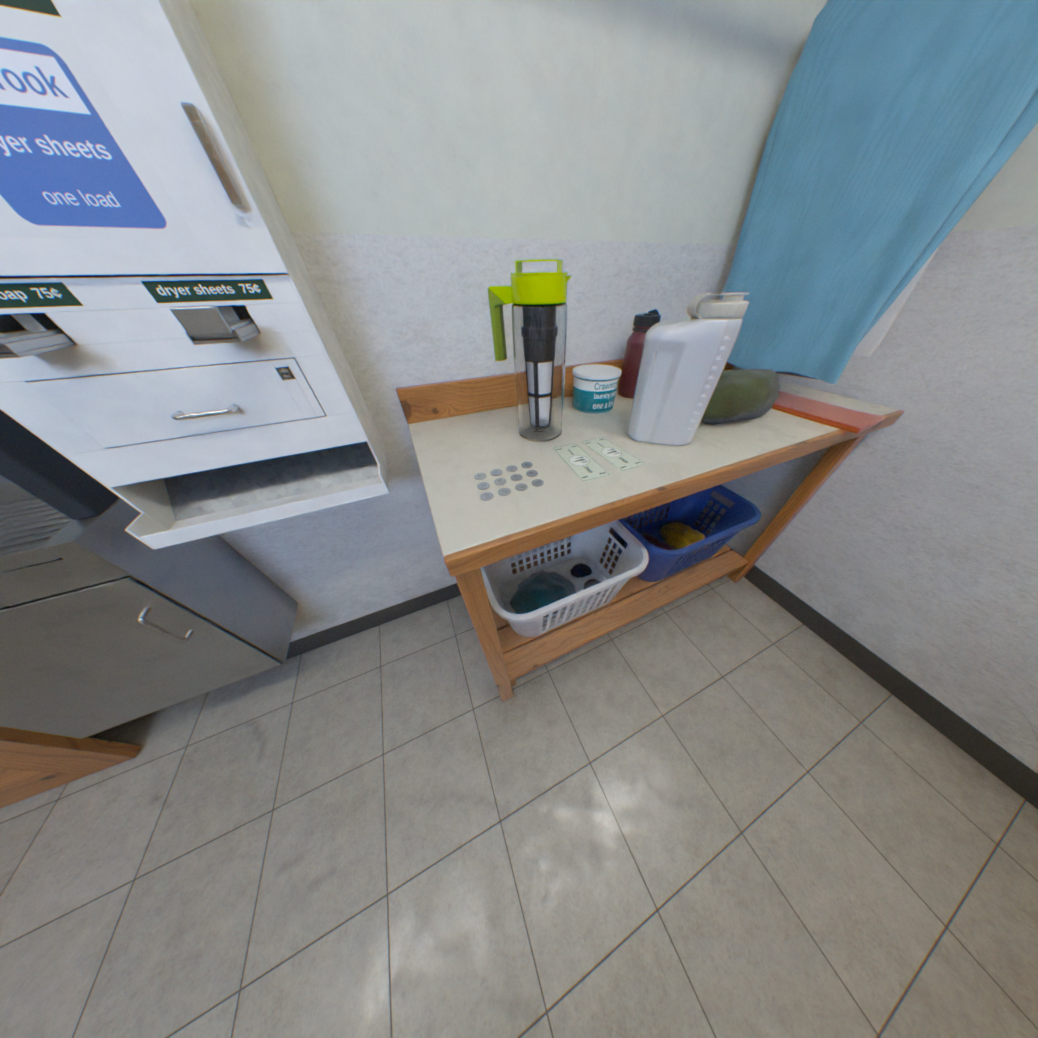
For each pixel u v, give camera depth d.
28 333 0.321
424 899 0.679
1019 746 0.775
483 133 0.503
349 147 0.455
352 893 0.688
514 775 0.846
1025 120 0.413
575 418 0.756
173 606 0.576
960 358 0.681
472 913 0.663
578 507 0.464
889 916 0.652
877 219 0.548
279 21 0.374
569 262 0.681
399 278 0.575
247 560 0.802
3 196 0.278
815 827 0.758
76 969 0.616
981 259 0.622
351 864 0.722
